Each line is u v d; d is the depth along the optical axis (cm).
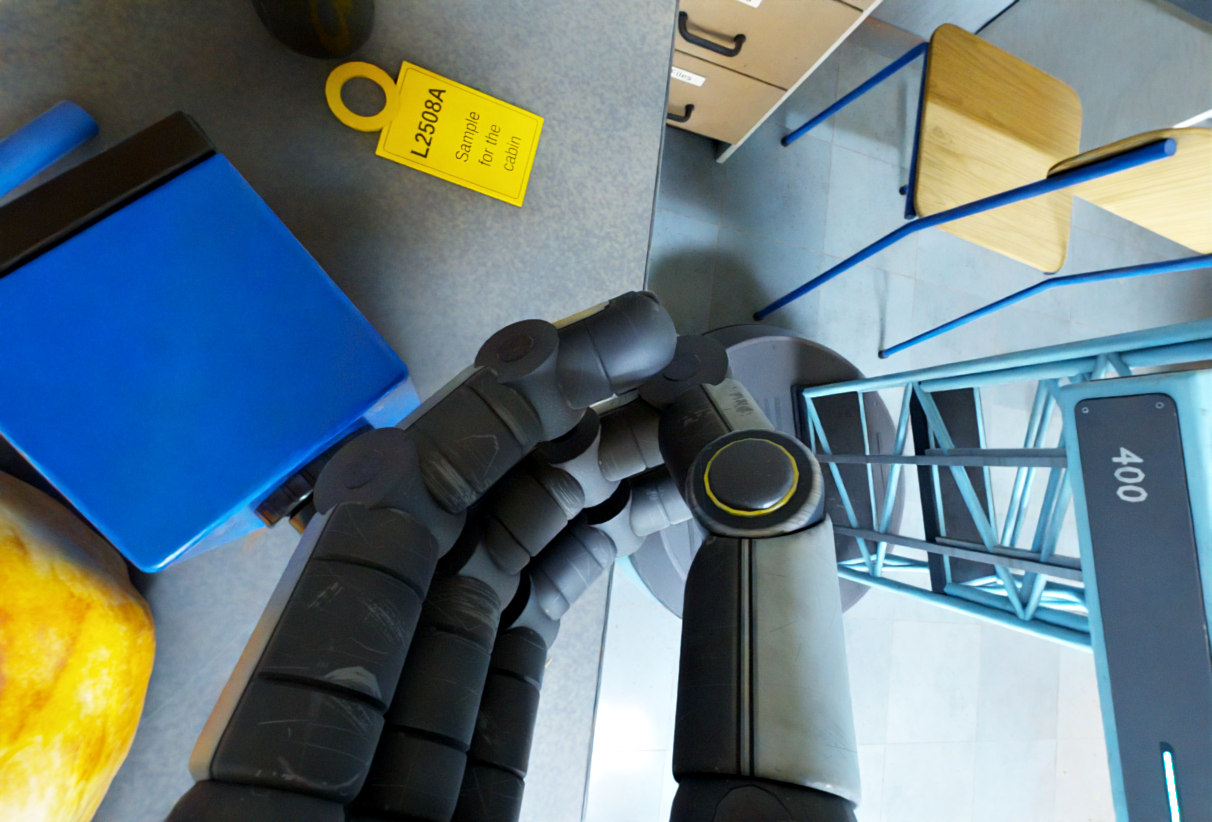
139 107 24.1
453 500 11.9
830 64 148.6
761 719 8.8
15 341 13.0
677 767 9.3
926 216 92.3
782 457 11.6
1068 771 157.4
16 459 22.1
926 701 144.4
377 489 11.0
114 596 20.6
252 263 14.6
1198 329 48.5
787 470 11.3
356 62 26.7
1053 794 155.2
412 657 11.7
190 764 8.4
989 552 69.5
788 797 8.2
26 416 13.0
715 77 105.8
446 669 11.8
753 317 135.9
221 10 25.3
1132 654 37.3
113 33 24.0
